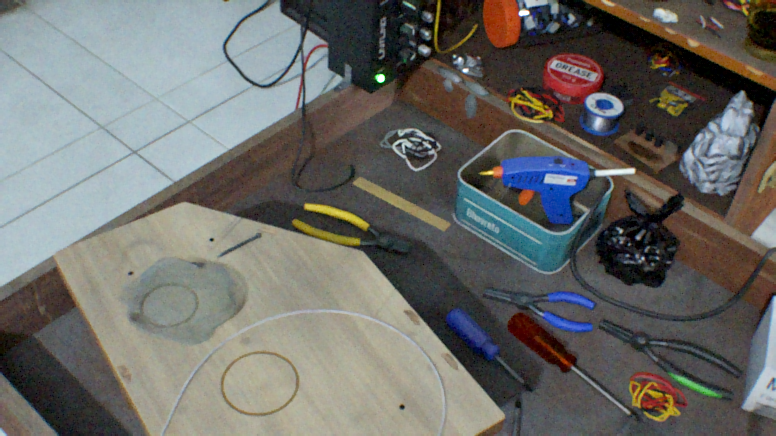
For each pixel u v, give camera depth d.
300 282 0.901
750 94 1.366
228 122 1.449
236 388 0.807
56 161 1.364
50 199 1.305
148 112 1.458
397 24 1.276
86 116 1.444
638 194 1.213
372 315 0.875
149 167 1.364
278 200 1.271
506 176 1.194
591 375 1.080
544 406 1.046
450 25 1.453
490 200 1.185
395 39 1.291
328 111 1.319
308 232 1.217
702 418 1.043
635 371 1.087
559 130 1.289
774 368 0.996
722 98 1.355
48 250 1.234
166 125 1.437
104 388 1.035
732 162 1.151
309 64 1.573
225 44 1.597
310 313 0.873
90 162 1.366
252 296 0.885
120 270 0.901
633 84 1.369
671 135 1.285
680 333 1.132
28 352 1.065
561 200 1.224
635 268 1.155
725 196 1.197
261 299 0.883
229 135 1.426
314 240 0.943
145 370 0.816
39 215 1.281
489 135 1.356
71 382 1.038
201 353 0.833
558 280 1.187
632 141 1.258
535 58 1.406
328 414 0.793
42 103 1.463
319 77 1.547
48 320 1.092
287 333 0.854
